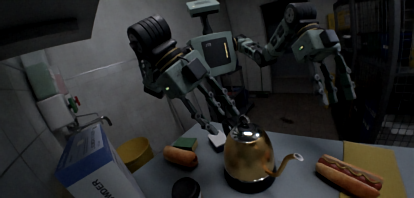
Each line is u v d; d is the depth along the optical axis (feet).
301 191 0.775
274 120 6.350
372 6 3.056
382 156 0.649
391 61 1.206
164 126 5.261
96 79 3.336
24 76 0.914
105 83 3.544
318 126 4.806
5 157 0.352
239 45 2.585
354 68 2.766
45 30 0.499
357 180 0.546
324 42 0.735
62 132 1.502
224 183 1.080
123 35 3.868
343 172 0.654
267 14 10.712
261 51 1.829
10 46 0.383
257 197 0.865
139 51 0.793
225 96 0.939
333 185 0.699
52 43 0.740
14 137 0.486
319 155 0.994
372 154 0.717
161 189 1.153
